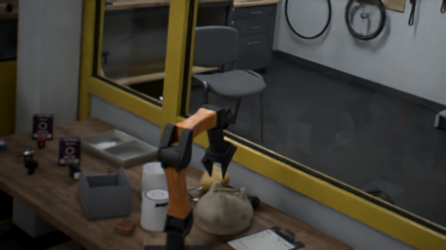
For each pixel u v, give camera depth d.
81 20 3.758
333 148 5.825
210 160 2.600
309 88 7.328
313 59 8.042
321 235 2.746
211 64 5.824
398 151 5.933
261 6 7.300
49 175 2.958
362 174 5.391
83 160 3.135
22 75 3.758
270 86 7.235
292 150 5.680
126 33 6.684
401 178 5.406
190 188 2.998
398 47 7.328
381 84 7.503
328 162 5.534
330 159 5.596
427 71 7.145
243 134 5.885
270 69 7.829
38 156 3.120
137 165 3.152
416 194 5.162
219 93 5.394
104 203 2.654
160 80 6.996
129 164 3.125
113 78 6.231
